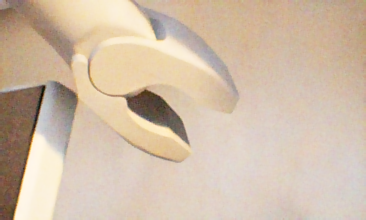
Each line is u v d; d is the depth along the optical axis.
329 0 0.931
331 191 0.903
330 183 0.905
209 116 1.009
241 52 0.993
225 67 0.794
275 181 0.945
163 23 0.770
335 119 0.910
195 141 1.017
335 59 0.919
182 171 1.023
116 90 0.728
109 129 1.101
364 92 0.894
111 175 1.089
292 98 0.945
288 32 0.958
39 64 1.193
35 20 0.711
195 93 0.742
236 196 0.973
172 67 0.726
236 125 0.985
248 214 0.961
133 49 0.715
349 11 0.915
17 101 0.791
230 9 1.009
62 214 1.133
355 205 0.884
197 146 1.014
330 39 0.925
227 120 0.993
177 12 1.057
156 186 1.044
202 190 1.003
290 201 0.931
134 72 0.723
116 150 1.089
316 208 0.911
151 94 0.815
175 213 1.022
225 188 0.984
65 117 0.782
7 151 0.774
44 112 0.769
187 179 1.017
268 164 0.953
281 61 0.959
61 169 0.774
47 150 0.764
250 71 0.982
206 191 0.999
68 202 1.129
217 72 0.748
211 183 0.996
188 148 0.777
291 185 0.933
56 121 0.774
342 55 0.914
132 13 0.731
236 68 0.994
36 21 0.711
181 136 0.785
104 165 1.098
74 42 0.717
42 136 0.763
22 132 0.771
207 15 1.028
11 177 0.758
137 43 0.713
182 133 0.794
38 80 1.191
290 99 0.946
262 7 0.983
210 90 0.745
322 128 0.918
